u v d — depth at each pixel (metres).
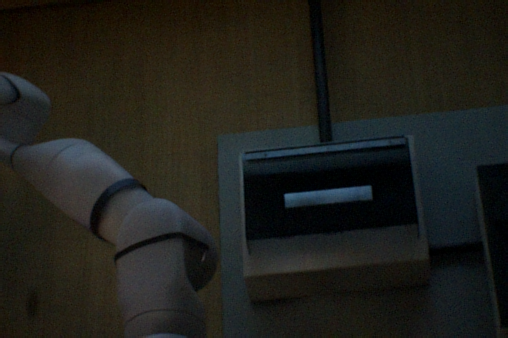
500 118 2.252
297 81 2.359
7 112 1.985
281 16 2.444
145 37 2.453
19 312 2.169
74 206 1.825
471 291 2.082
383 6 2.430
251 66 2.389
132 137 2.334
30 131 2.009
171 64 2.412
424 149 2.235
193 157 2.296
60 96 2.401
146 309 1.624
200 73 2.394
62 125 2.365
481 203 2.112
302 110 2.324
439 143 2.238
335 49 2.389
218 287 2.152
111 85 2.401
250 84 2.367
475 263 2.108
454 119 2.261
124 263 1.682
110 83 2.404
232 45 2.420
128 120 2.355
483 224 2.092
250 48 2.412
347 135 2.268
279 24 2.434
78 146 1.866
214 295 2.145
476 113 2.263
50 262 2.214
